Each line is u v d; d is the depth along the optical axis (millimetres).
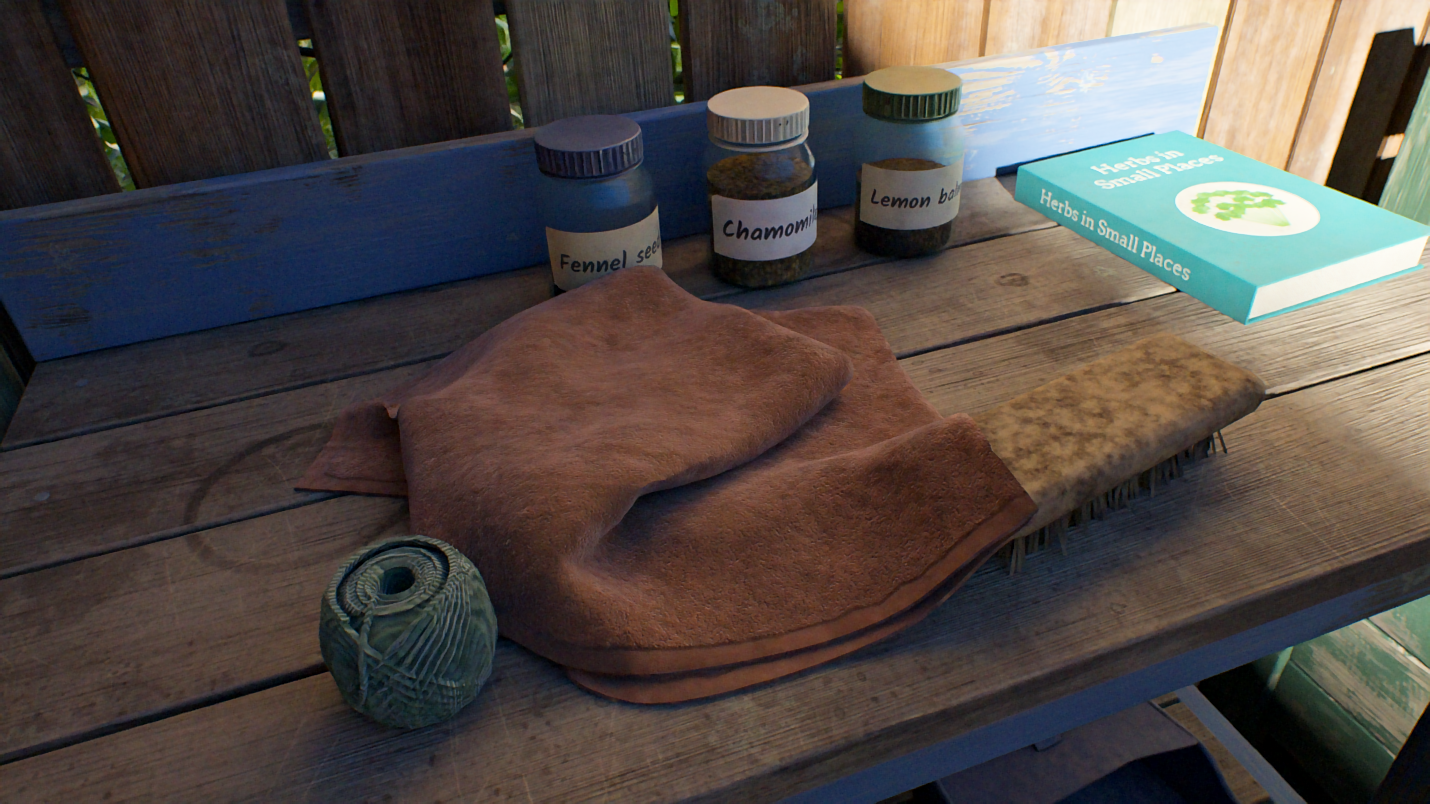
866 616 374
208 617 400
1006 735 416
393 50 589
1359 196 968
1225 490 438
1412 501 426
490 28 601
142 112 560
